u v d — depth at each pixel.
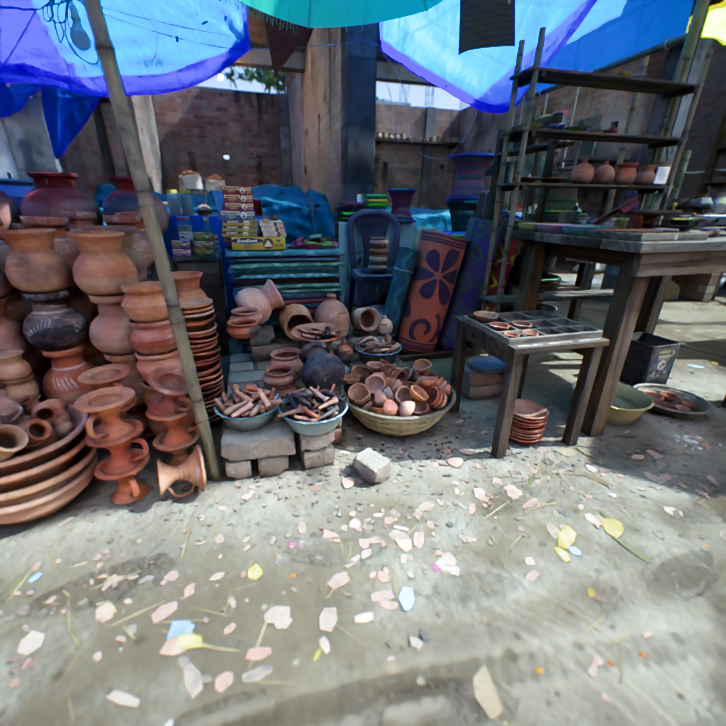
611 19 2.448
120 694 0.746
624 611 0.916
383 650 0.824
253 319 1.559
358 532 1.113
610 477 1.363
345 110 3.963
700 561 1.050
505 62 2.757
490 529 1.133
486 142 8.536
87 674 0.779
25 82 3.089
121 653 0.814
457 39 2.633
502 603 0.924
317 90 5.302
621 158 3.587
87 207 2.077
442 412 1.469
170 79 3.153
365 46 3.731
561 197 2.378
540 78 1.679
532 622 0.884
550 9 2.474
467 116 9.151
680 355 2.511
